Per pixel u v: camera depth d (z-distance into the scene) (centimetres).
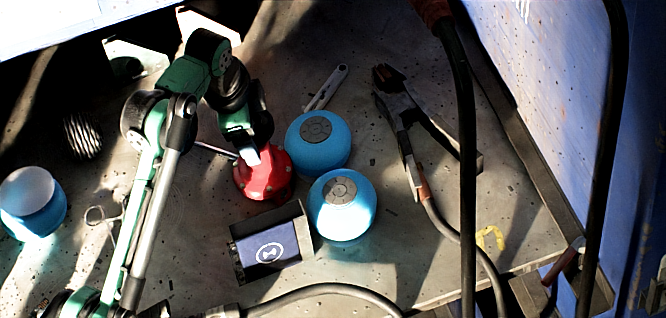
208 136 138.9
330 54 145.8
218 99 112.5
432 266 122.2
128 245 100.9
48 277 127.6
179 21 143.6
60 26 130.7
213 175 134.7
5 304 125.8
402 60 143.5
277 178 126.6
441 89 139.4
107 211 133.0
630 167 101.9
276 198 128.0
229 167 135.2
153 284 125.2
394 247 124.5
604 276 117.8
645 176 98.9
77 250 129.6
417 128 135.6
